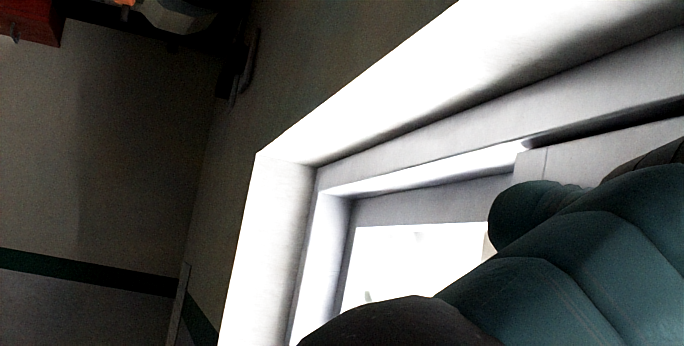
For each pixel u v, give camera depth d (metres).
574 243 0.051
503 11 0.286
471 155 0.430
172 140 1.876
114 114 1.846
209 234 1.209
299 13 0.718
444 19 0.307
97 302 1.805
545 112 0.347
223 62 1.922
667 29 0.273
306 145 0.693
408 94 0.438
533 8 0.278
